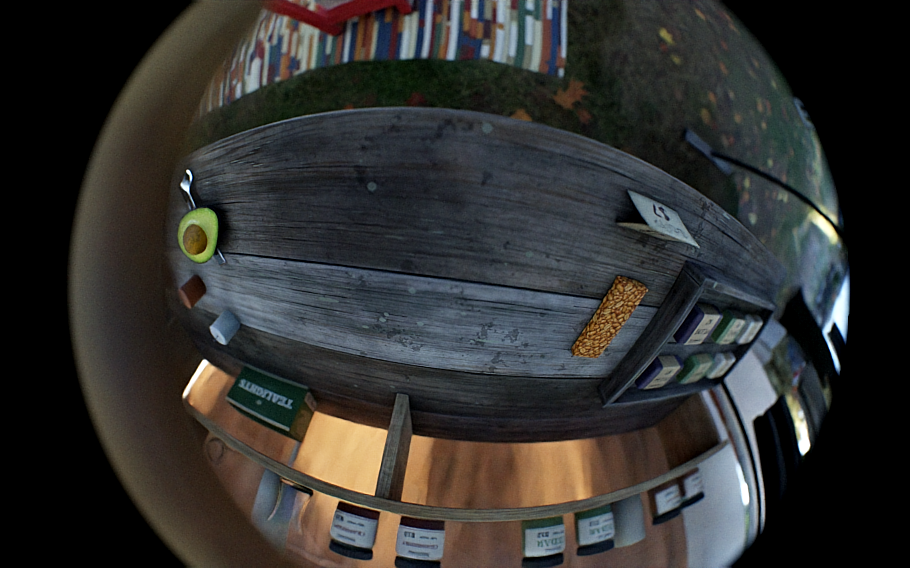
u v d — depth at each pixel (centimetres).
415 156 17.1
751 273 18.8
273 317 29.7
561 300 24.4
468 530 38.2
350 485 42.7
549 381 33.6
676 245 19.1
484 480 49.3
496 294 24.5
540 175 17.3
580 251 20.9
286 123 14.8
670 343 26.9
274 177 17.8
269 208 19.7
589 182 17.1
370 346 31.0
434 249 21.9
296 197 19.1
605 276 22.2
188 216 15.8
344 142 16.3
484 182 18.1
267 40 42.3
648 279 21.9
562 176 17.1
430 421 44.3
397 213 20.0
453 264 22.7
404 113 15.0
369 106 69.8
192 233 16.4
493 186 18.2
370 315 27.5
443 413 41.6
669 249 19.5
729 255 18.2
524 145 16.0
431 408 40.6
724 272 19.8
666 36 32.0
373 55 57.3
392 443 30.5
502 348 29.4
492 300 25.0
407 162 17.4
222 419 44.1
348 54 55.8
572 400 37.4
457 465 51.9
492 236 20.8
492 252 21.7
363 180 18.3
